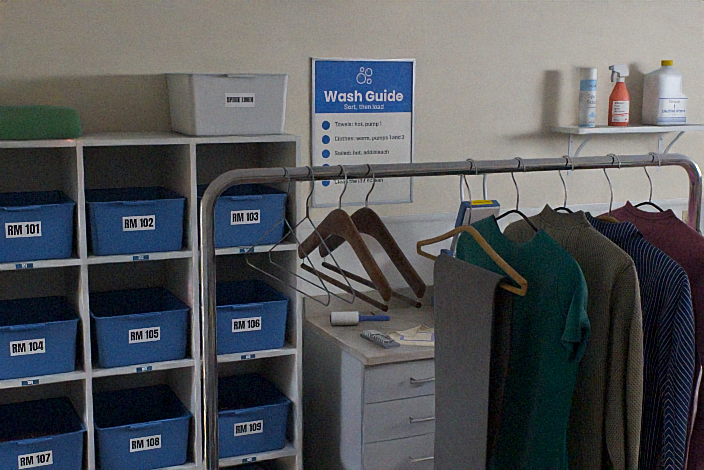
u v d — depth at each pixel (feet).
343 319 11.708
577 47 13.250
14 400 10.921
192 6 11.070
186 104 10.219
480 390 6.113
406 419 10.895
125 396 11.330
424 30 12.287
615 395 6.036
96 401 11.200
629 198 14.004
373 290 12.531
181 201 10.050
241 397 11.902
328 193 12.085
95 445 10.413
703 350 6.339
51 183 10.720
